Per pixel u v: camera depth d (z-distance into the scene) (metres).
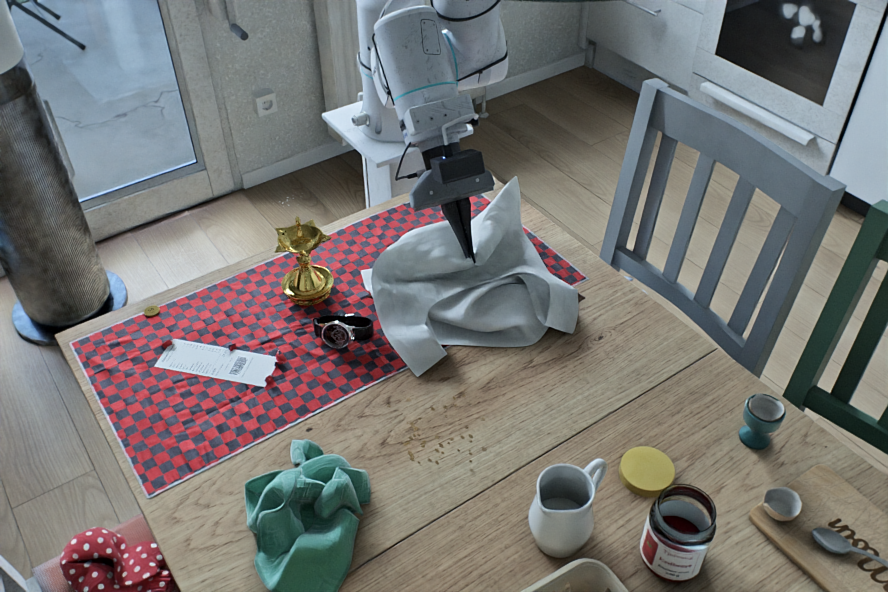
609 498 1.039
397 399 1.162
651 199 1.583
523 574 0.964
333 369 1.204
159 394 1.172
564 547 0.946
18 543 1.847
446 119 1.202
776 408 1.075
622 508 1.028
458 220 1.263
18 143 1.948
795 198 1.300
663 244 2.596
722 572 0.963
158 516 1.027
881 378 2.175
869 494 1.038
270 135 2.791
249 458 1.091
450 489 1.051
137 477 1.069
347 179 2.880
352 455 1.092
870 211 1.203
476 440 1.108
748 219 2.685
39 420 2.105
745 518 1.015
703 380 1.181
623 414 1.138
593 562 0.898
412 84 1.214
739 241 2.603
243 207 2.767
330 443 1.107
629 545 0.990
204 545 0.997
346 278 1.352
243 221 2.710
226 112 2.648
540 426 1.124
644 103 1.494
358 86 2.720
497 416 1.138
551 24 3.254
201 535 1.007
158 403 1.160
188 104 2.549
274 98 2.672
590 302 1.304
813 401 1.401
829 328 1.321
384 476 1.067
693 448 1.094
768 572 0.962
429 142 1.239
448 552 0.986
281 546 0.980
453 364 1.210
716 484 1.052
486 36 1.279
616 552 0.984
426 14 1.214
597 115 3.177
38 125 1.982
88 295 2.294
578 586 0.909
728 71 2.790
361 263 1.379
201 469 1.078
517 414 1.140
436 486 1.055
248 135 2.742
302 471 1.033
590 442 1.103
